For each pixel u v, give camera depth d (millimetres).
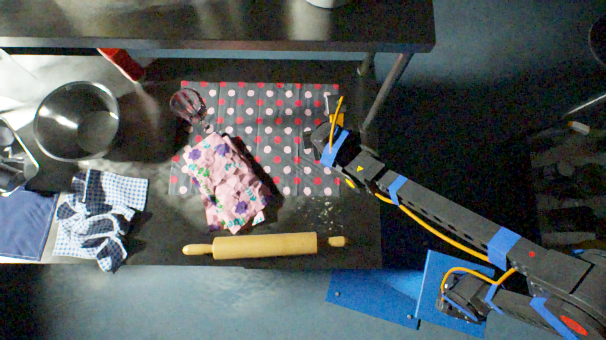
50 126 910
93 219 869
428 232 1793
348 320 1695
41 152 955
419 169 1869
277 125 973
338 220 915
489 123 1930
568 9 2098
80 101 950
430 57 2021
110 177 931
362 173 640
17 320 1689
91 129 969
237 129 970
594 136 1664
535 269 401
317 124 974
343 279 1727
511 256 430
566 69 2007
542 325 525
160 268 1747
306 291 1725
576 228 1432
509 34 2058
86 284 1728
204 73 1011
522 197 1836
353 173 650
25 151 953
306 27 527
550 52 2032
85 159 848
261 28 526
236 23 528
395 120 1932
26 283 1728
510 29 2065
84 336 1674
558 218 1505
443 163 1877
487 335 1682
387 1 538
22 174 867
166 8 533
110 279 1734
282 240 851
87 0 536
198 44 534
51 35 522
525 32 2061
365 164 650
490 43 2044
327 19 530
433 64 2011
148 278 1736
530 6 2102
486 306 687
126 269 1745
